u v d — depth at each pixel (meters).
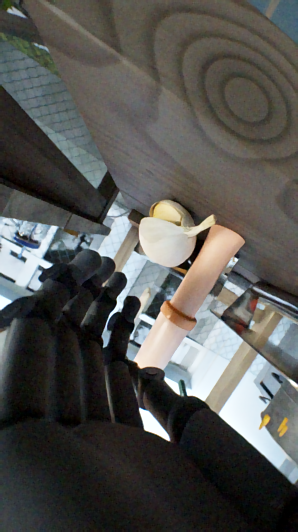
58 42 0.067
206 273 0.160
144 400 0.097
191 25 0.059
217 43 0.061
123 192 0.266
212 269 0.160
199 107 0.063
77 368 0.069
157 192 0.172
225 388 0.554
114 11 0.057
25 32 0.549
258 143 0.066
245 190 0.089
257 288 0.313
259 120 0.065
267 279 0.273
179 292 0.169
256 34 0.061
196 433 0.066
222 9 0.059
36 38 0.553
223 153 0.073
